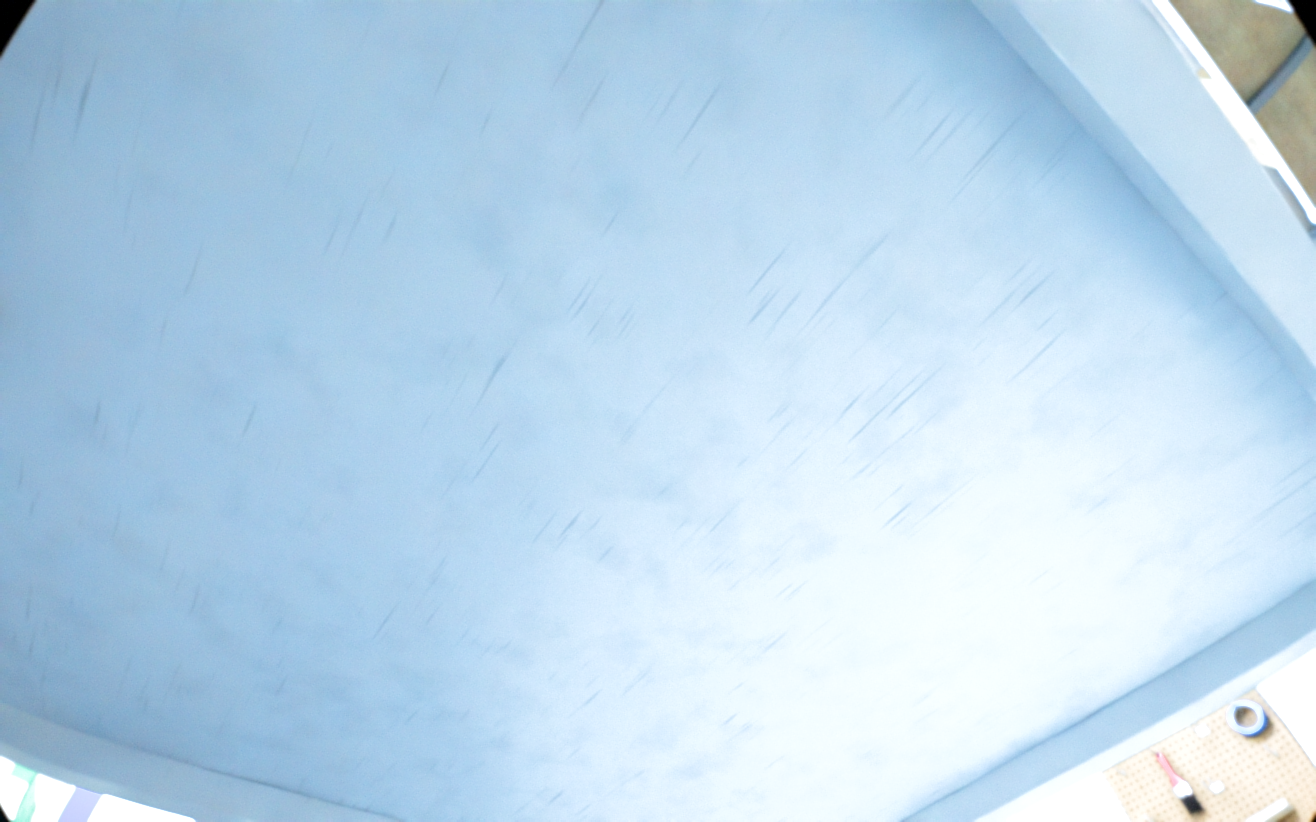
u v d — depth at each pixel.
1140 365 0.536
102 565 0.614
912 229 0.461
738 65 0.396
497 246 0.454
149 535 0.595
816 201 0.446
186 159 0.411
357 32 0.376
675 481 0.585
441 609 0.671
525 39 0.383
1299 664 2.058
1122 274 0.488
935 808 0.972
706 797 0.932
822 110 0.413
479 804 0.915
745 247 0.463
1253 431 0.583
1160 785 2.225
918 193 0.446
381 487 0.574
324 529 0.600
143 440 0.534
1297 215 2.600
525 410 0.534
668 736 0.831
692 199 0.442
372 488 0.574
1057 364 0.532
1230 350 0.531
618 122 0.412
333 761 0.833
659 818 0.963
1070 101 0.402
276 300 0.469
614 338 0.500
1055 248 0.473
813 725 0.833
